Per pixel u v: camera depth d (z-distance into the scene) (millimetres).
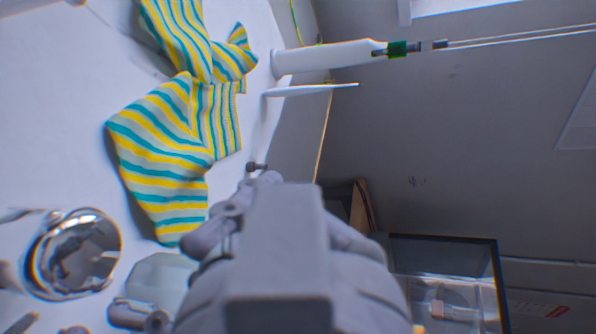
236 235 102
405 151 1010
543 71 698
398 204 1286
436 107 840
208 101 274
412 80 786
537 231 1241
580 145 844
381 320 63
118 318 131
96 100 189
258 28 387
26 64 155
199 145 256
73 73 177
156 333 136
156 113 217
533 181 1004
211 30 297
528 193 1059
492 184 1058
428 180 1112
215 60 280
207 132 285
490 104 798
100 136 191
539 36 640
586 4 577
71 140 175
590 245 1247
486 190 1092
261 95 392
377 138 987
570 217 1122
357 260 75
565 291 1668
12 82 150
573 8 587
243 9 353
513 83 737
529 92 748
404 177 1126
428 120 884
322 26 717
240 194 128
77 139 178
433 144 958
